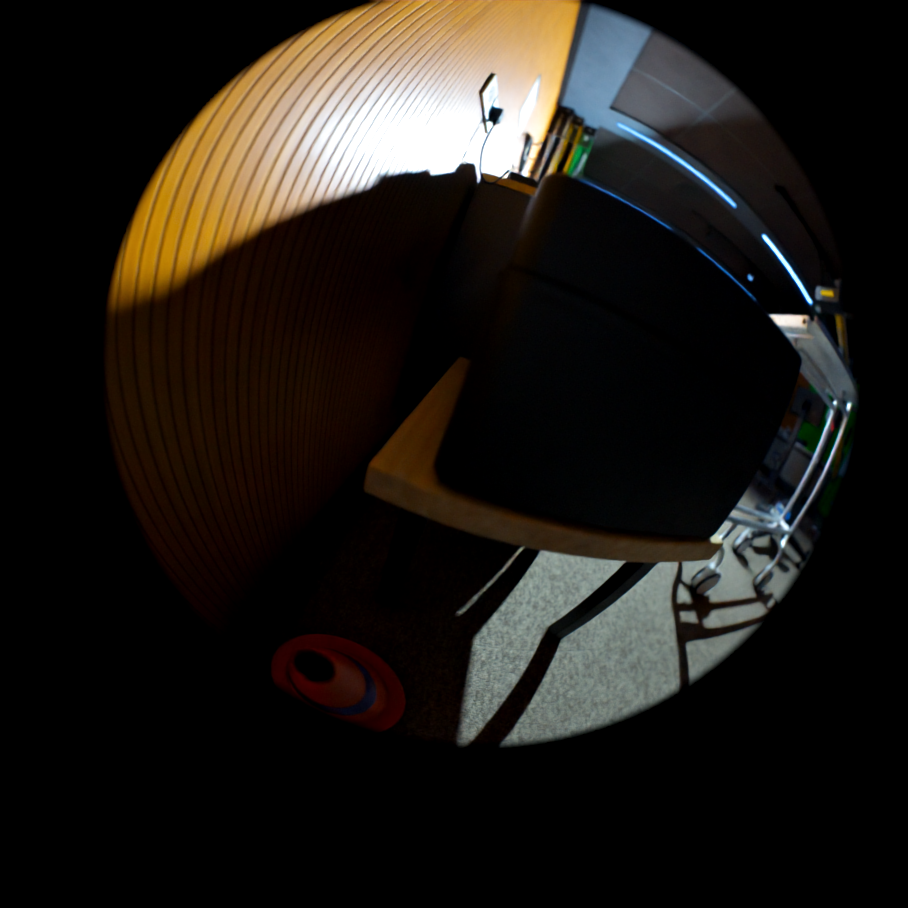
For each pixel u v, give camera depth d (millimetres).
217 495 157
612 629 374
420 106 242
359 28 68
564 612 430
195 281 103
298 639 170
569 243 160
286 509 307
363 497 609
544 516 214
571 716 138
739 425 174
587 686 215
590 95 1386
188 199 65
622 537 205
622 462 190
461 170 519
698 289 156
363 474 660
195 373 124
